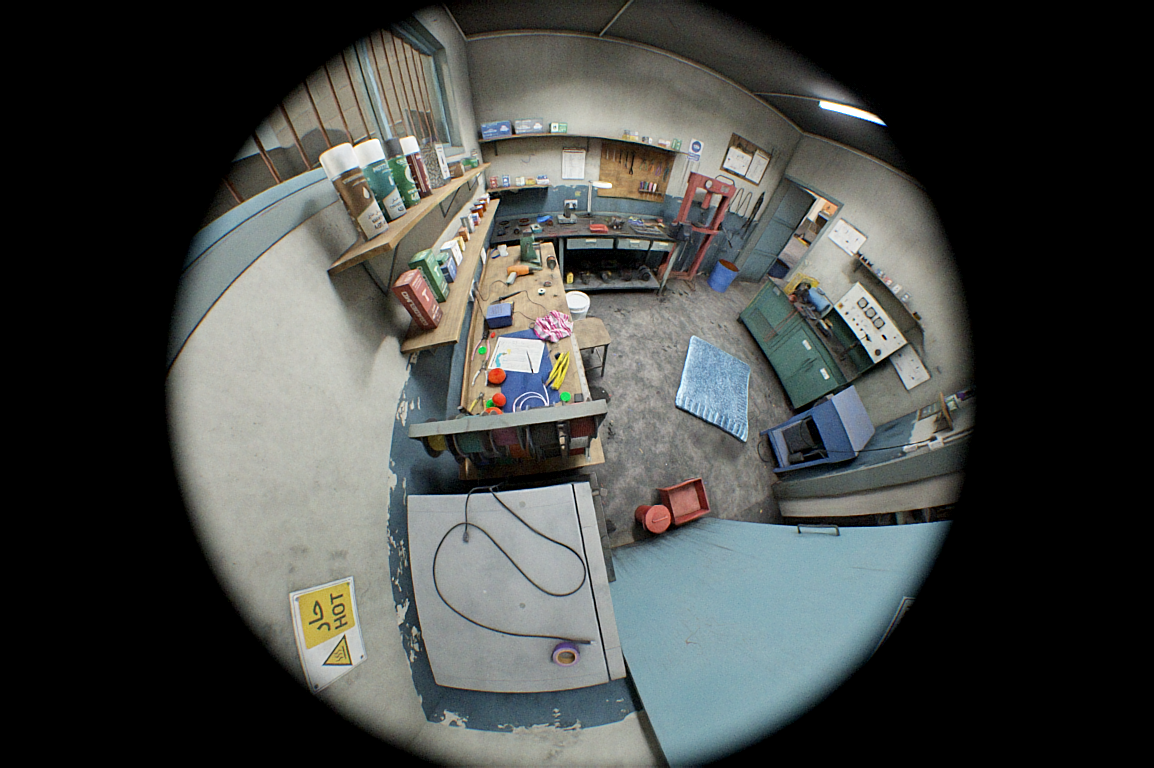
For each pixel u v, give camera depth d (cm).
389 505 34.7
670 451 163.0
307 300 19.5
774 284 174.9
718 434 170.0
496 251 164.7
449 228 81.6
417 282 41.5
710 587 48.7
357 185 17.3
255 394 10.8
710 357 208.0
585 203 192.3
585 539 36.9
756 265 284.2
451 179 59.6
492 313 108.9
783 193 148.5
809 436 122.0
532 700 18.2
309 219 15.5
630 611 50.0
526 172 151.3
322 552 14.7
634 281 249.9
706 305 262.9
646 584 66.4
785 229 206.8
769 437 166.9
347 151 11.9
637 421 176.0
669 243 188.7
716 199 182.8
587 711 14.8
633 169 156.5
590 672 20.6
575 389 98.2
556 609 28.8
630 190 179.1
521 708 15.5
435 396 68.0
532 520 38.3
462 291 61.3
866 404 108.0
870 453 67.1
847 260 101.5
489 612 27.3
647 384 194.2
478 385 97.7
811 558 33.1
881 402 89.6
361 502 27.2
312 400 21.1
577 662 21.2
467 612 26.7
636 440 167.7
